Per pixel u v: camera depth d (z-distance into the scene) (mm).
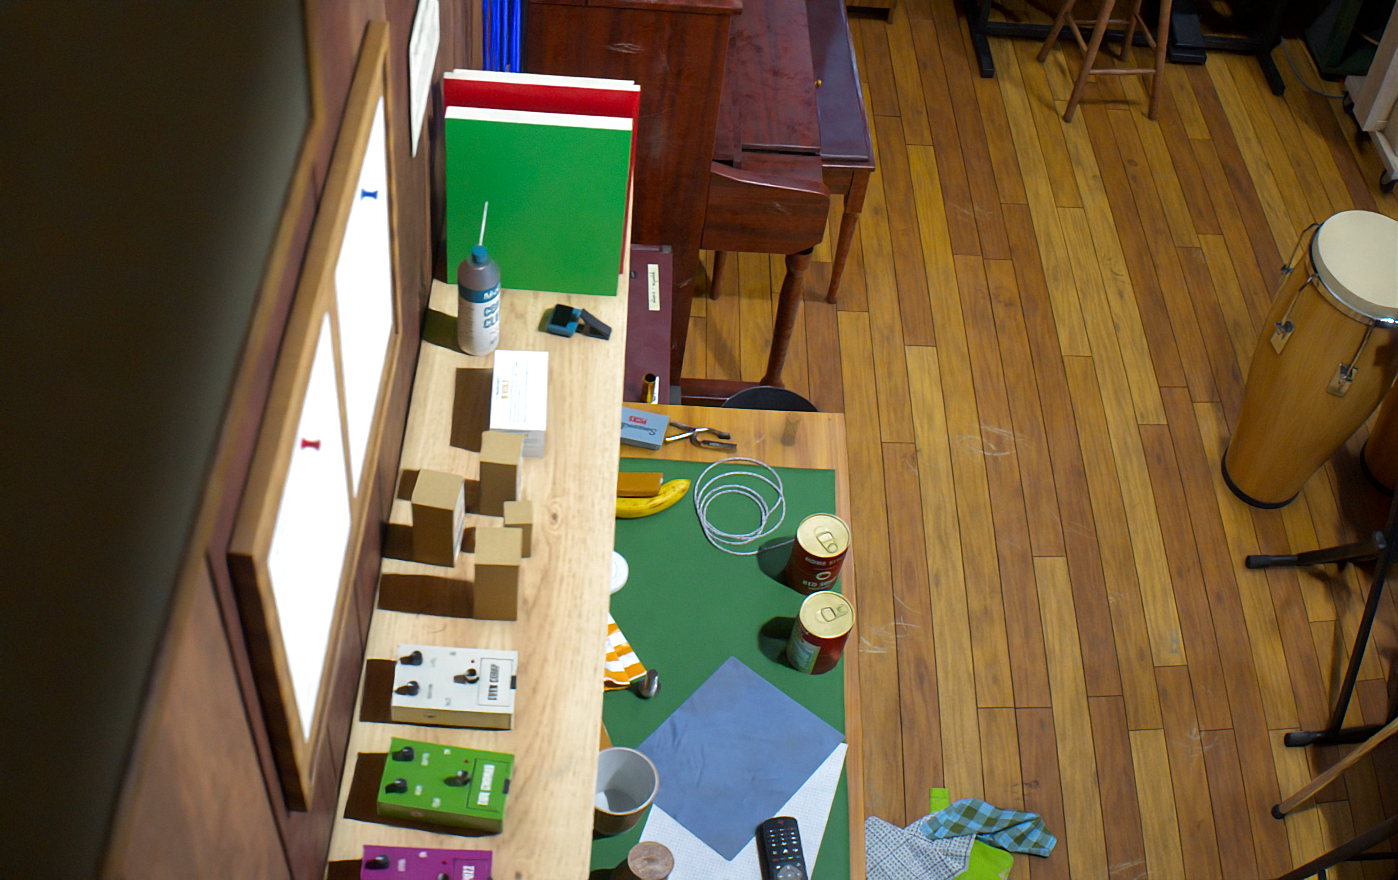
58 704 407
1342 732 2570
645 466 2326
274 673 932
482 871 1236
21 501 380
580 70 2834
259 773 968
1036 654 2862
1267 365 2936
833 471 2303
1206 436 3308
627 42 2783
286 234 706
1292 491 3068
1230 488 3167
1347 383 2750
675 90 2836
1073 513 3159
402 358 1678
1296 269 2888
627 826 1777
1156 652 2831
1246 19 4646
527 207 1822
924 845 2494
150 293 497
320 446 999
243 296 636
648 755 1903
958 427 3389
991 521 3160
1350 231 2828
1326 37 4378
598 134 1742
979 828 2515
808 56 3305
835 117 3558
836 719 1935
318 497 1080
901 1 4799
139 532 491
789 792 1843
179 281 533
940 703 2787
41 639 394
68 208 413
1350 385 2755
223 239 596
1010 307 3699
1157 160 4142
